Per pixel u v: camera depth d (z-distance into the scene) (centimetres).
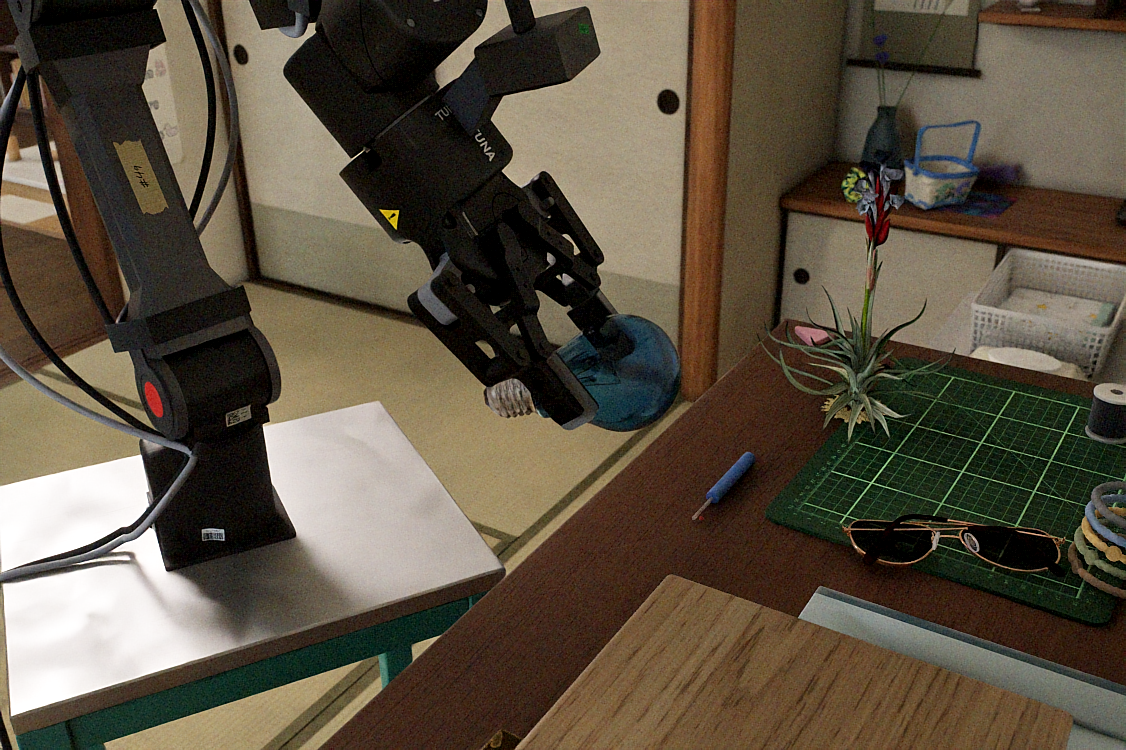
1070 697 52.9
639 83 298.6
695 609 46.9
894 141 327.6
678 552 72.4
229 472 78.7
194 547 80.6
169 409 74.5
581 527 75.2
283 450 94.1
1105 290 293.2
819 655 44.2
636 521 75.7
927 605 67.1
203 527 80.3
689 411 89.8
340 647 75.1
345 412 100.1
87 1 71.0
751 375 95.5
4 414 316.9
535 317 53.5
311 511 85.6
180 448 77.0
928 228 305.4
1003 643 63.9
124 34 74.4
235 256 402.4
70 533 83.4
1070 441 83.9
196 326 76.3
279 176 383.1
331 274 388.2
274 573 78.5
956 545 72.1
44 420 313.3
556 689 61.1
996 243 298.6
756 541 73.4
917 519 74.8
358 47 47.5
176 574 78.6
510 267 52.8
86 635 72.8
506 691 61.0
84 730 68.9
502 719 59.1
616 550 72.7
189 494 78.7
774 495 78.4
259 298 392.7
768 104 302.3
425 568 78.7
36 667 70.0
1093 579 67.4
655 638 45.2
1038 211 309.6
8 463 292.1
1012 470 80.3
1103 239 288.1
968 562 70.4
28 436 305.0
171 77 361.5
